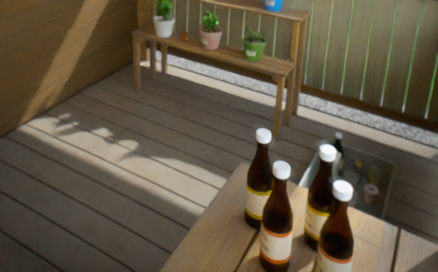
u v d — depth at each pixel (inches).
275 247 33.63
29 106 111.28
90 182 91.60
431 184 94.85
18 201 86.84
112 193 88.76
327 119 116.23
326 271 32.20
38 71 111.60
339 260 31.50
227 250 36.42
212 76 137.36
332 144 97.32
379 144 106.96
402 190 92.63
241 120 114.29
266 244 34.00
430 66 101.06
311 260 35.93
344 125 113.92
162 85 130.77
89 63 127.35
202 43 112.76
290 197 42.20
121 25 136.92
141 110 117.54
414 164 100.65
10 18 101.63
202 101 122.68
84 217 83.02
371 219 40.17
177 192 89.35
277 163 33.12
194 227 38.47
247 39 109.15
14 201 86.68
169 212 84.43
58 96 119.20
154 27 126.45
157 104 120.59
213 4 115.15
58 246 77.15
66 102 120.71
